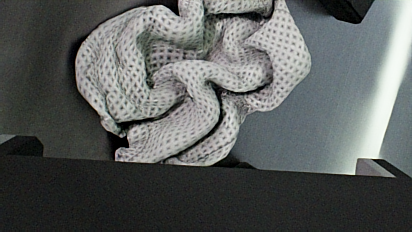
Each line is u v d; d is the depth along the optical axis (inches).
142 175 2.62
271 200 2.53
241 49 12.04
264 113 14.00
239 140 13.61
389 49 17.10
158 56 11.42
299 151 15.20
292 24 11.96
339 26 15.30
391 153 20.07
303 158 15.37
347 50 15.74
